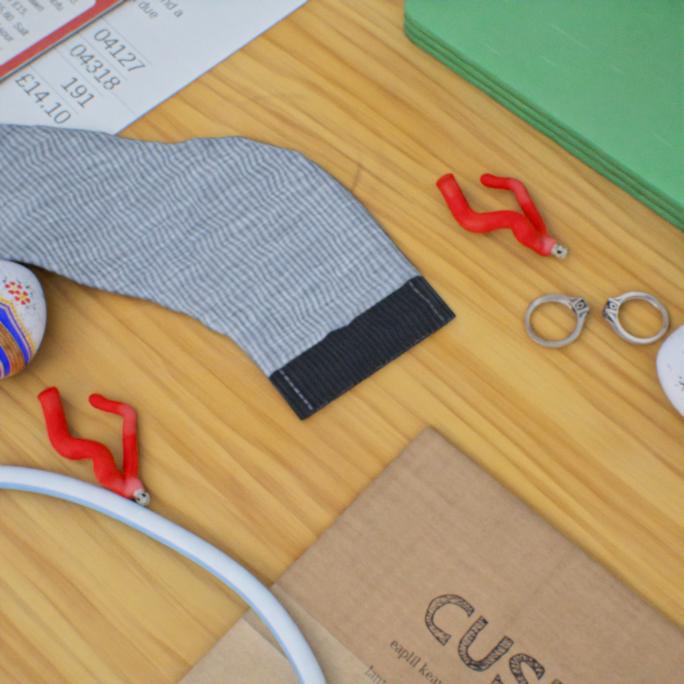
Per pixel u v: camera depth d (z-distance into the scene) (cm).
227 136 53.8
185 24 56.3
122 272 50.5
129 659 44.3
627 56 53.4
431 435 47.3
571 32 54.0
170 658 44.3
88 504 46.2
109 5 56.4
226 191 52.1
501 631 44.1
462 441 47.7
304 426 48.0
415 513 46.0
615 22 54.2
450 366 49.0
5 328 46.8
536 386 48.6
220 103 54.5
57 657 44.3
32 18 56.2
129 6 56.8
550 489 46.8
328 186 52.1
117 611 45.0
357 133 53.8
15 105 54.5
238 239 51.0
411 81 54.9
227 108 54.4
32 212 50.8
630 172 51.1
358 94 54.6
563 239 51.4
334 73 55.1
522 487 46.9
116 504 45.9
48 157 52.4
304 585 44.9
